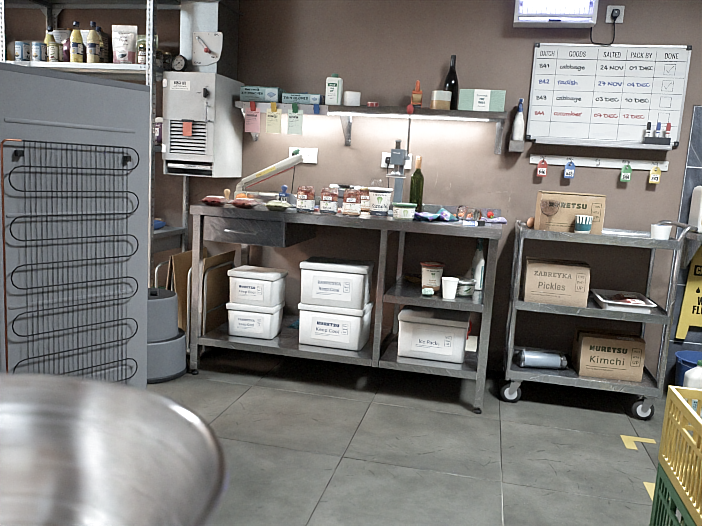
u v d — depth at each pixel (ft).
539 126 10.989
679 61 10.380
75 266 6.563
